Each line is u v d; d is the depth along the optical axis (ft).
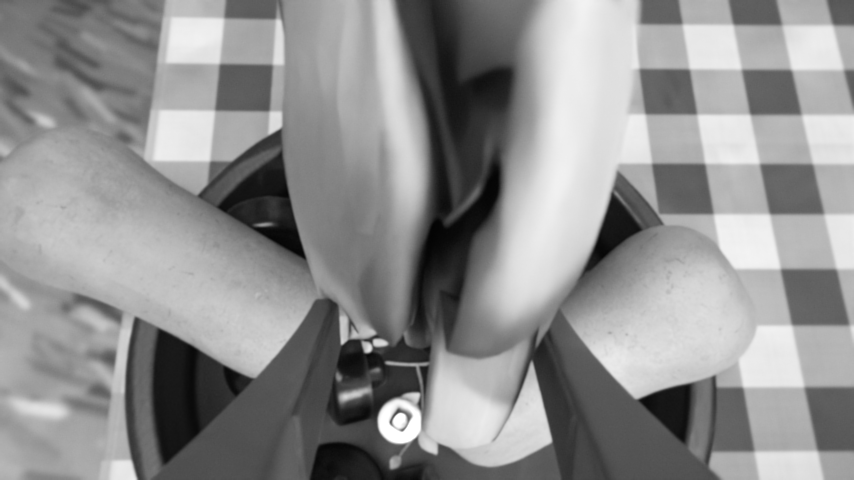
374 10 0.178
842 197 1.127
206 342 0.730
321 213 0.289
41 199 0.673
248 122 1.127
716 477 0.243
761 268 1.079
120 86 1.142
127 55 1.162
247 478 0.244
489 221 0.170
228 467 0.250
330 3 0.200
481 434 0.350
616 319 0.722
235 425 0.276
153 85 1.145
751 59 1.210
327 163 0.248
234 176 0.899
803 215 1.113
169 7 1.195
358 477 0.838
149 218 0.712
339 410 0.822
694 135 1.154
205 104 1.135
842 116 1.179
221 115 1.129
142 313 0.731
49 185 0.676
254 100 1.141
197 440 0.267
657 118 1.163
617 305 0.724
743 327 0.695
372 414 0.929
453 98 0.210
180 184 1.085
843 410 1.010
